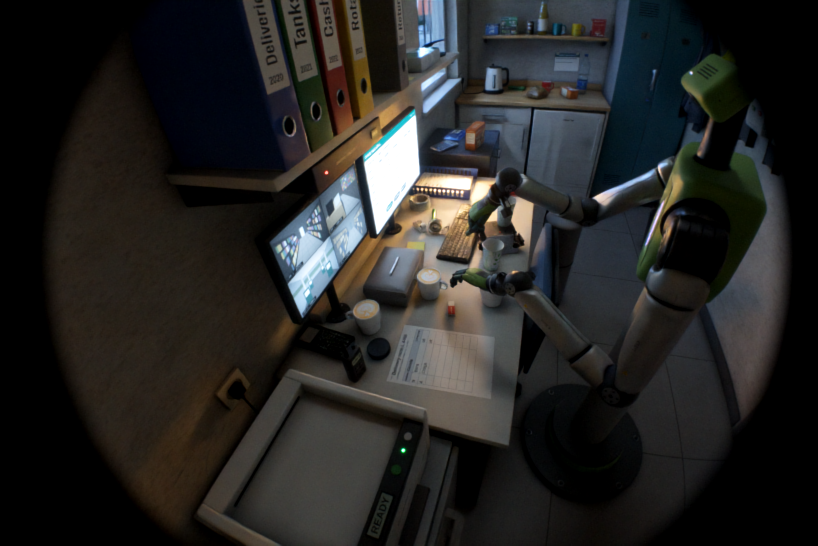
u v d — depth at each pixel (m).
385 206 1.275
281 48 0.459
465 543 1.153
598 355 0.717
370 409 0.727
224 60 0.423
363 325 1.033
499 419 0.830
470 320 1.092
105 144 0.464
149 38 0.428
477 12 2.719
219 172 0.548
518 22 2.671
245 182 0.521
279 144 0.493
